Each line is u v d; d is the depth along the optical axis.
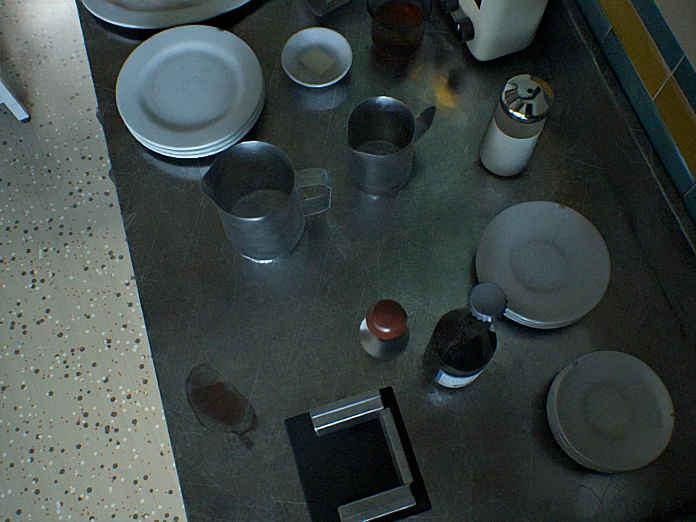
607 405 0.702
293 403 0.739
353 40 0.904
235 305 0.778
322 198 0.780
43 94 1.941
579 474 0.711
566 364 0.751
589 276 0.754
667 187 0.725
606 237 0.803
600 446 0.684
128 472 1.581
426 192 0.825
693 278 0.715
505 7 0.775
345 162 0.841
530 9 0.795
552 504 0.701
